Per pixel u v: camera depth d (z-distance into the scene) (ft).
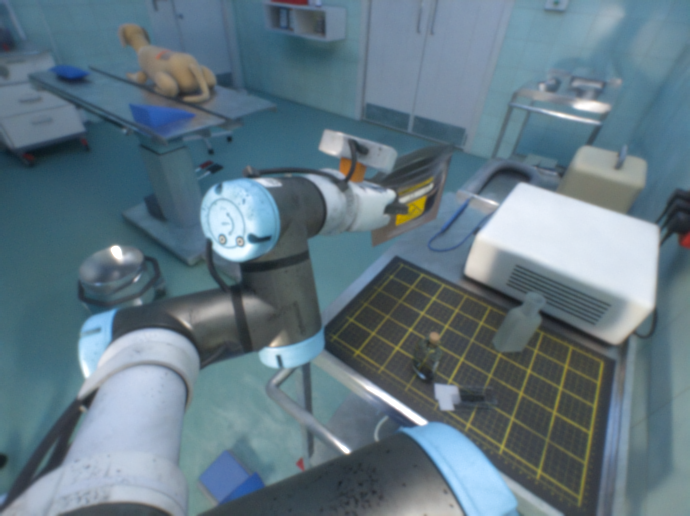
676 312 2.182
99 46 10.872
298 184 0.967
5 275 6.037
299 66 13.433
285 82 14.275
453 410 1.669
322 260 6.749
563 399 1.740
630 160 4.114
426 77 10.887
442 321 2.094
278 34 13.256
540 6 8.273
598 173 3.885
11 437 4.042
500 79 9.557
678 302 2.221
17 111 8.400
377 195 1.266
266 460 3.983
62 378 4.631
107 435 0.500
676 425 1.650
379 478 0.355
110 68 6.401
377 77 11.881
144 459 0.457
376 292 2.256
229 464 3.740
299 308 0.919
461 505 0.326
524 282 2.121
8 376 4.616
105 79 5.823
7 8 8.426
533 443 1.567
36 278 6.017
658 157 4.763
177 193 6.443
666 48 7.396
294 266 0.901
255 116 12.915
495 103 9.941
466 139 10.966
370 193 1.244
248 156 10.217
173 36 12.732
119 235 7.050
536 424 1.635
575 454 1.539
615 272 1.935
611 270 1.947
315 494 0.348
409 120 11.980
